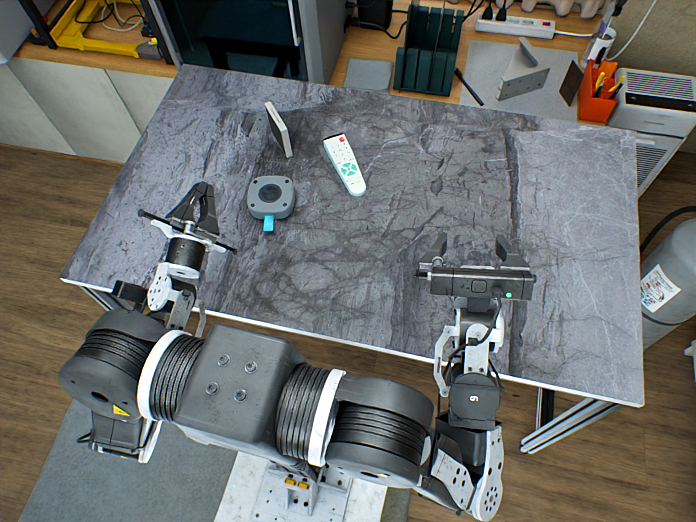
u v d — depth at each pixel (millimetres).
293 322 1066
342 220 1186
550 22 1687
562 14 1678
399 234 1163
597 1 1625
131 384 531
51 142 2205
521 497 1567
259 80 1421
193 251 787
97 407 572
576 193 1206
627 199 1193
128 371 535
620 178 1223
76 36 1723
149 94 1795
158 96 1794
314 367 550
